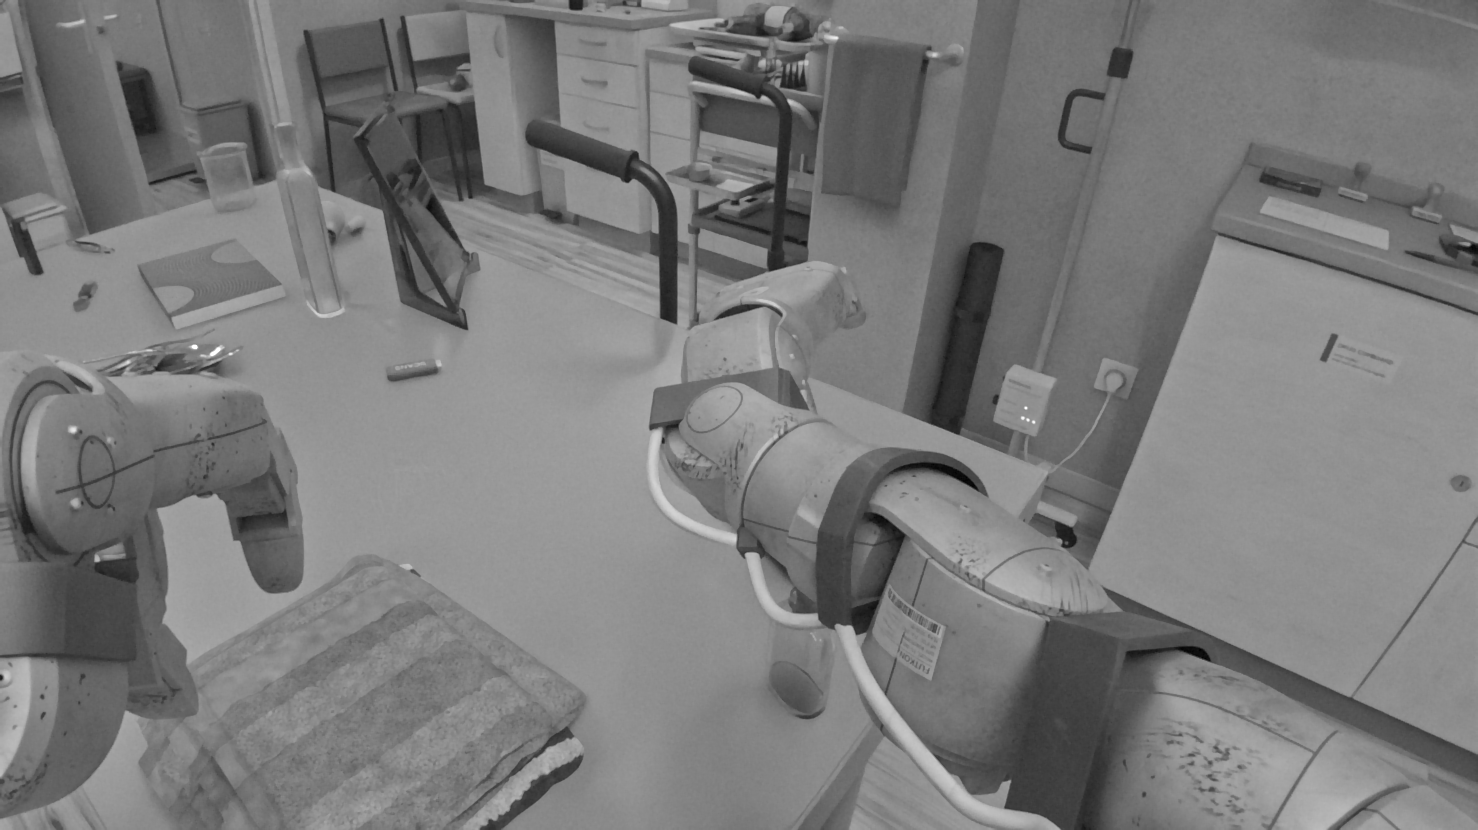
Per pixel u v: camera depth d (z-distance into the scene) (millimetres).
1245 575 1409
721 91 1863
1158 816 168
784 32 2555
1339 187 1327
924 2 1483
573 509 612
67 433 155
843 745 450
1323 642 1364
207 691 401
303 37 3250
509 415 716
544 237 3363
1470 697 1226
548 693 436
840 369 2003
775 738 452
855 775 477
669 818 409
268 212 1138
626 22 2711
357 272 964
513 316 880
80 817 1170
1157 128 1542
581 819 406
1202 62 1438
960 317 1891
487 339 833
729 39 2658
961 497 258
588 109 3029
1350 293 1116
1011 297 1898
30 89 2478
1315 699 1467
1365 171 1286
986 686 219
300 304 887
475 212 3591
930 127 1590
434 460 656
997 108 1710
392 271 970
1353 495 1232
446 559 560
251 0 3017
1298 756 158
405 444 672
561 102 3098
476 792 379
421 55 3641
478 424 702
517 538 582
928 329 1873
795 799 421
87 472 159
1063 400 1932
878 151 1584
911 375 1897
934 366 2020
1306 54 1324
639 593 542
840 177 1661
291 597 522
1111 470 1934
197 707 260
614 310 903
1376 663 1324
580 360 804
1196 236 1587
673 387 351
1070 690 200
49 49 2307
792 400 335
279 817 350
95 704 153
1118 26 1500
